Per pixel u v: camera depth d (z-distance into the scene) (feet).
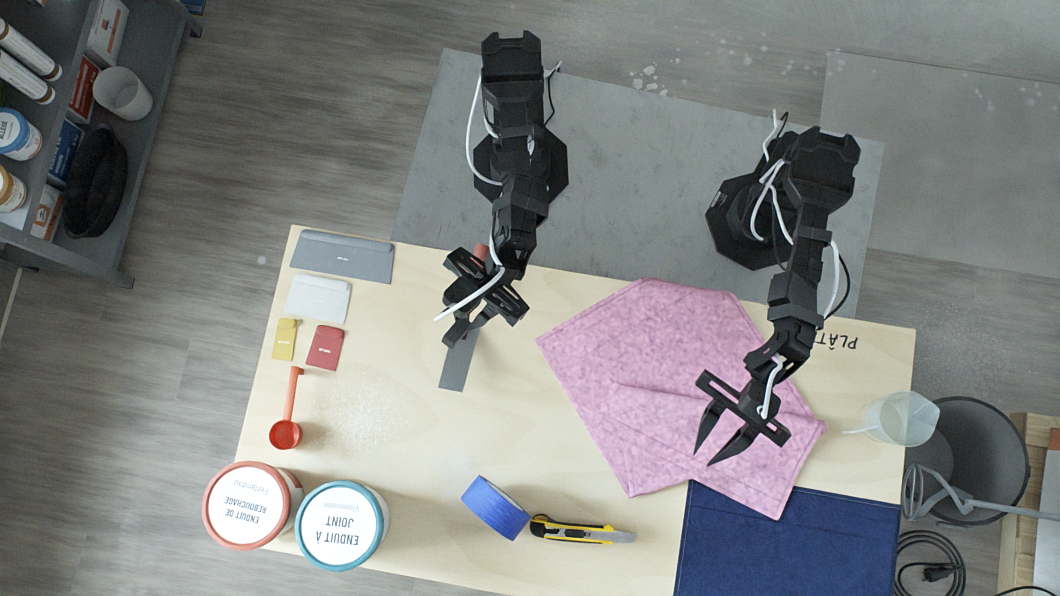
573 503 4.665
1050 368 7.276
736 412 3.724
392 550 4.639
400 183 7.724
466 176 5.592
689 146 5.598
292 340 4.867
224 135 7.850
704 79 7.852
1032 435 6.891
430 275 4.930
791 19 7.639
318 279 4.913
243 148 7.822
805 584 4.551
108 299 7.575
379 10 8.058
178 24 7.643
